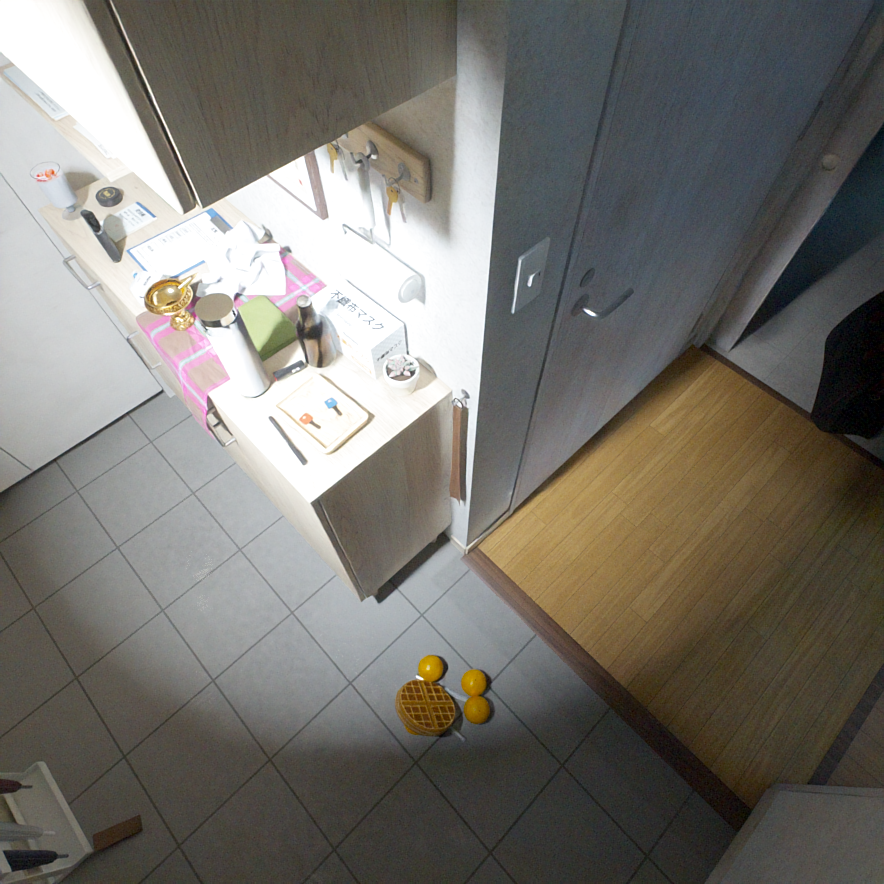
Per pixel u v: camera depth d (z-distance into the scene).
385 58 0.570
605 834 1.562
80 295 1.747
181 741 1.672
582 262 1.046
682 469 2.113
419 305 1.067
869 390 1.981
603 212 0.972
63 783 1.620
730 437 2.181
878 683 1.749
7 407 1.813
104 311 1.857
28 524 2.004
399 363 1.130
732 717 1.705
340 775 1.630
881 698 1.731
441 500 1.621
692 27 0.792
